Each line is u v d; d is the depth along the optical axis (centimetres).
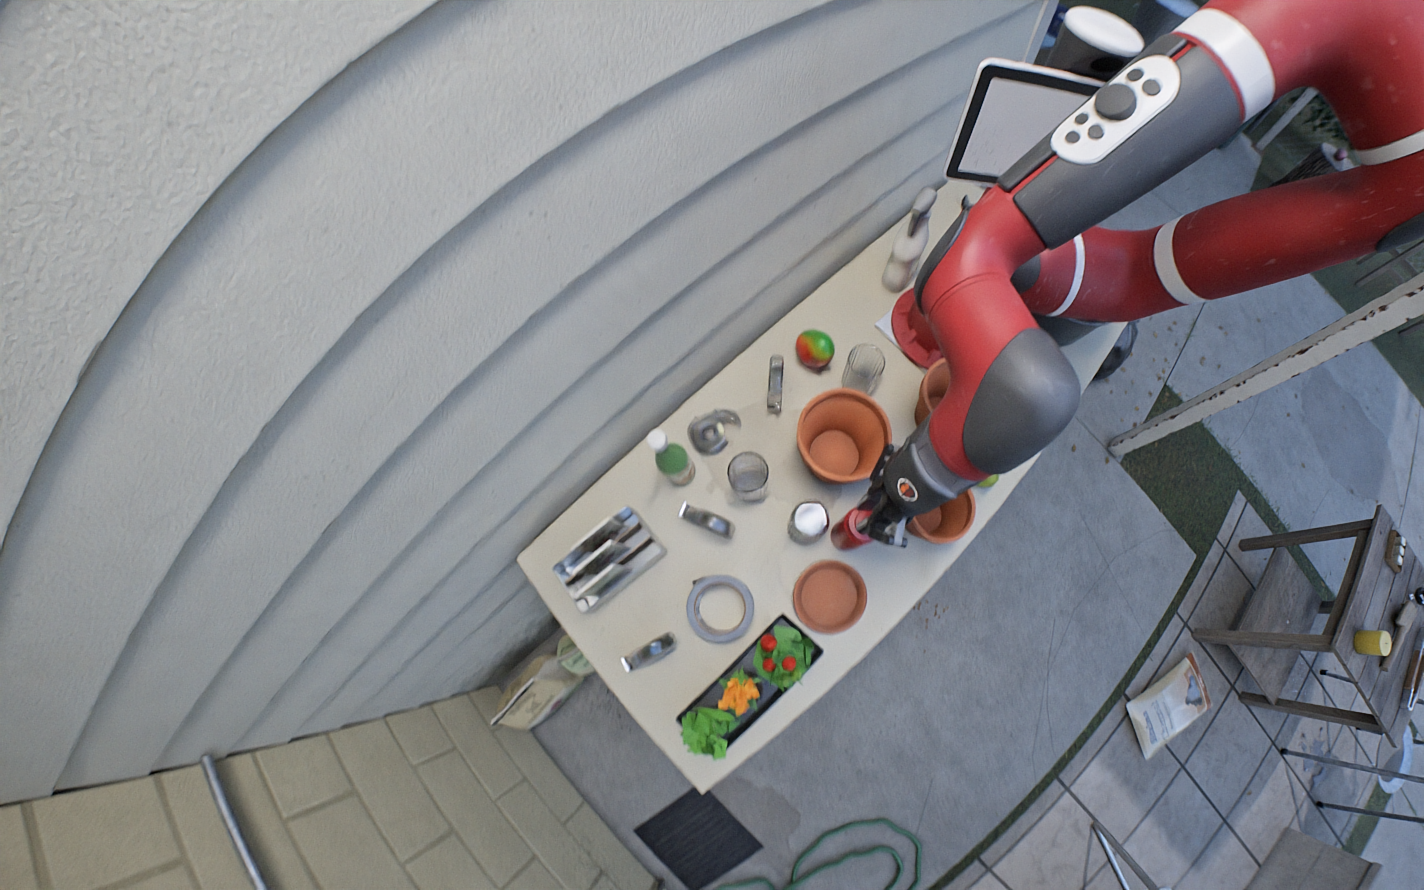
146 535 25.2
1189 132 18.1
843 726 135.1
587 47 27.7
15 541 15.3
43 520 16.8
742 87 40.8
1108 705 119.8
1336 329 52.1
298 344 28.6
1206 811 97.5
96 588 22.6
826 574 74.1
